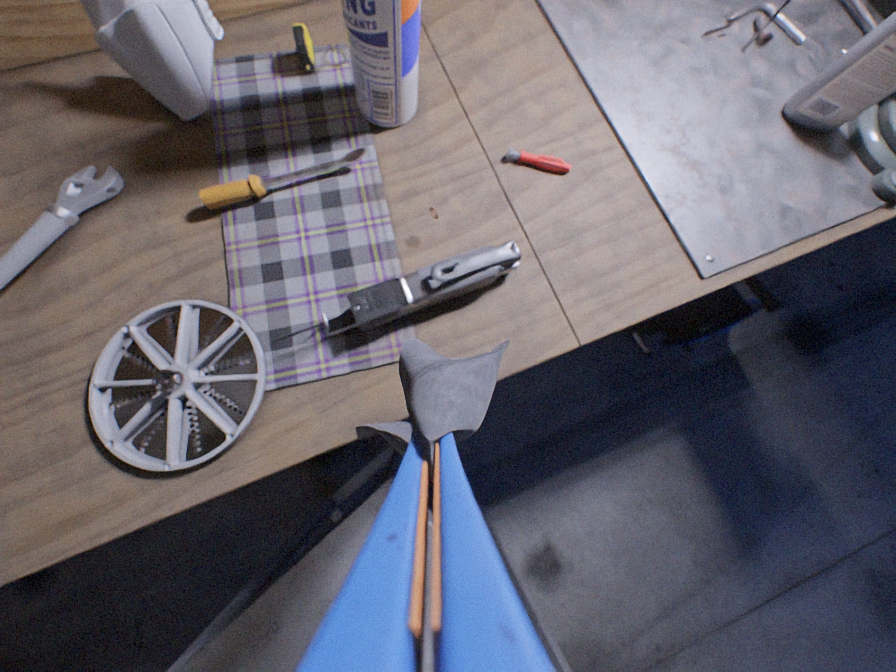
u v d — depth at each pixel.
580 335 0.375
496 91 0.446
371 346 0.357
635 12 0.483
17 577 0.299
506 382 1.256
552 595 1.103
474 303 0.377
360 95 0.391
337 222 0.388
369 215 0.392
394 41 0.322
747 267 0.404
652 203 0.418
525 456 1.199
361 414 0.344
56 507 0.312
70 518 0.311
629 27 0.476
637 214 0.414
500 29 0.471
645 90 0.451
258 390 0.330
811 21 0.495
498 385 1.252
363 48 0.331
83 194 0.369
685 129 0.439
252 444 0.333
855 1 0.490
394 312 0.331
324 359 0.351
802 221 0.416
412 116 0.428
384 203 0.396
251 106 0.418
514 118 0.438
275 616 0.356
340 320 0.362
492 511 1.152
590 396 1.259
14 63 0.413
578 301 0.384
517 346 0.368
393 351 0.357
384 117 0.406
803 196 0.424
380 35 0.315
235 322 0.344
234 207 0.386
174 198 0.389
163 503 0.317
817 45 0.485
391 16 0.301
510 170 0.420
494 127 0.433
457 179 0.413
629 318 0.382
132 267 0.368
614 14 0.480
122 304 0.358
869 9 0.506
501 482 1.175
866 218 0.428
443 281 0.336
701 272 0.394
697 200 0.415
